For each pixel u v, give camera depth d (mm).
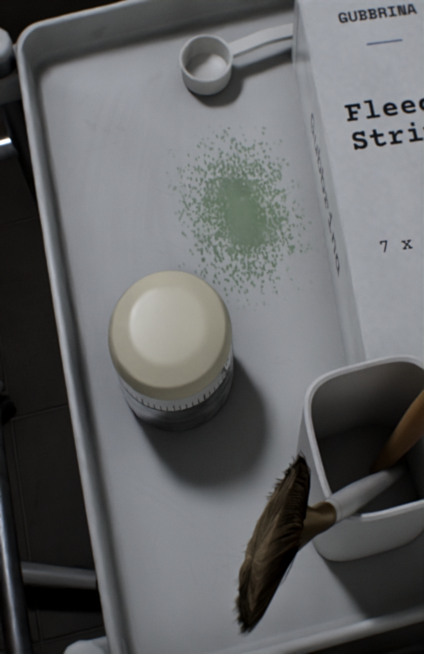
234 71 557
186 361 425
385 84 476
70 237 521
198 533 458
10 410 1317
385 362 390
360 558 450
